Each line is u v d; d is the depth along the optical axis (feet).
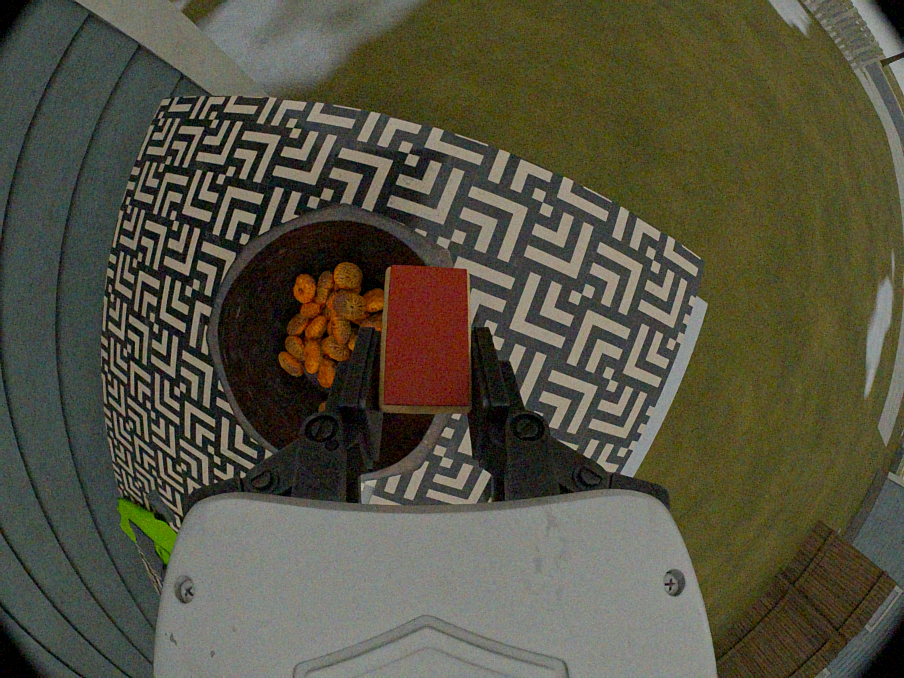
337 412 0.289
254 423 0.831
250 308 0.873
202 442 1.210
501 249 1.098
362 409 0.274
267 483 0.210
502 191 1.068
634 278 1.113
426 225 1.084
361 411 0.275
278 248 0.787
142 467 1.252
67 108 0.447
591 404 1.184
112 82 0.661
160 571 1.304
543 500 0.165
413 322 0.332
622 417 1.195
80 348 1.189
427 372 0.319
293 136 1.021
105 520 1.345
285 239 0.768
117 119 0.888
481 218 1.082
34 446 0.663
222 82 1.602
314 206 1.068
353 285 0.886
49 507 0.674
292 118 1.008
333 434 0.255
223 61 1.455
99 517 1.272
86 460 1.234
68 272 0.964
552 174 1.057
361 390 0.286
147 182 1.014
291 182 1.051
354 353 0.323
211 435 1.203
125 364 1.153
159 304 1.109
